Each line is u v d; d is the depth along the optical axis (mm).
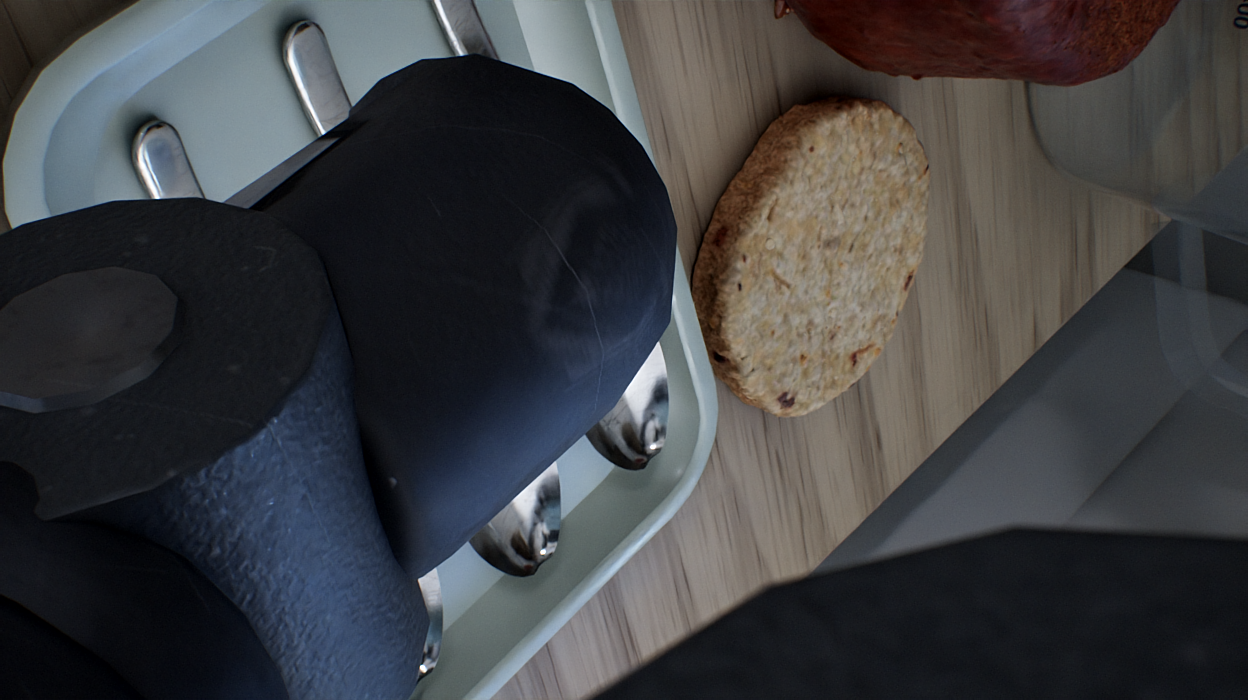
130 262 68
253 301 65
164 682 57
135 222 70
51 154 217
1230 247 649
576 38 278
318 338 63
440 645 295
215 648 59
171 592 58
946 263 407
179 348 63
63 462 59
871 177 352
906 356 407
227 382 61
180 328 64
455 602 307
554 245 73
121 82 223
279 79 243
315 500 64
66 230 70
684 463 333
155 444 59
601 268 74
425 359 68
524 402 72
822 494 399
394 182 71
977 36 295
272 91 242
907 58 314
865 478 411
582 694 354
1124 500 521
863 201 352
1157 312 589
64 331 65
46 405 61
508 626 314
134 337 63
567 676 348
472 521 73
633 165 77
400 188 71
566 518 322
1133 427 546
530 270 72
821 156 336
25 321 65
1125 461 536
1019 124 411
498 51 272
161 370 62
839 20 310
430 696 305
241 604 63
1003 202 417
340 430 65
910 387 413
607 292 75
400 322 68
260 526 62
